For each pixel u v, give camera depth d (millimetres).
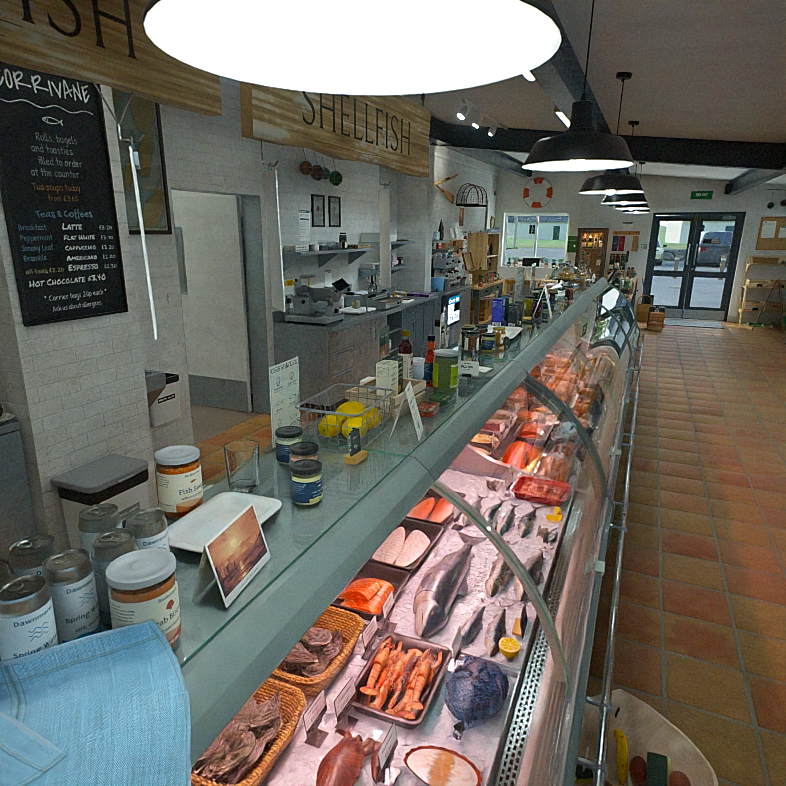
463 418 1844
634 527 3748
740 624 2860
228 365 5882
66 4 875
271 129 1344
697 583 3175
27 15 826
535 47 713
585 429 2569
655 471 4615
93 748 663
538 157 2404
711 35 3206
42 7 844
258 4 772
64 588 766
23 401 2806
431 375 2133
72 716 706
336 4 651
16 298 2691
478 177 11665
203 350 5957
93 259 3016
